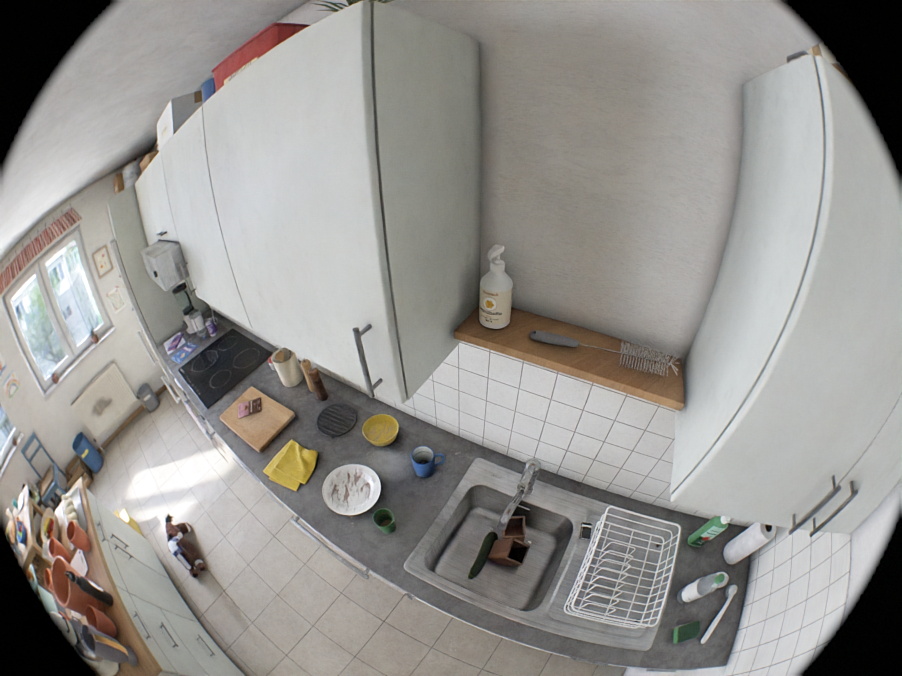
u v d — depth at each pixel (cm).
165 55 35.9
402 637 118.7
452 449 119.1
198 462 200.2
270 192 50.5
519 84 48.7
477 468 111.7
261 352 168.0
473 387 104.0
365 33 25.7
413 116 40.5
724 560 63.5
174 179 73.4
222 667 63.0
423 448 109.9
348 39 26.6
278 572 142.6
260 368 157.7
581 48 37.6
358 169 38.9
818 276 15.2
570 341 65.7
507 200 66.1
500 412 104.2
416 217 50.5
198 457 204.2
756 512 32.1
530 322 75.5
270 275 65.7
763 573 45.5
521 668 99.9
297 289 62.4
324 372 153.9
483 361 95.6
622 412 79.3
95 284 164.0
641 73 35.1
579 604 68.0
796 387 21.7
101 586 36.4
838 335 15.0
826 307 15.5
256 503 180.5
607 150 48.9
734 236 40.0
